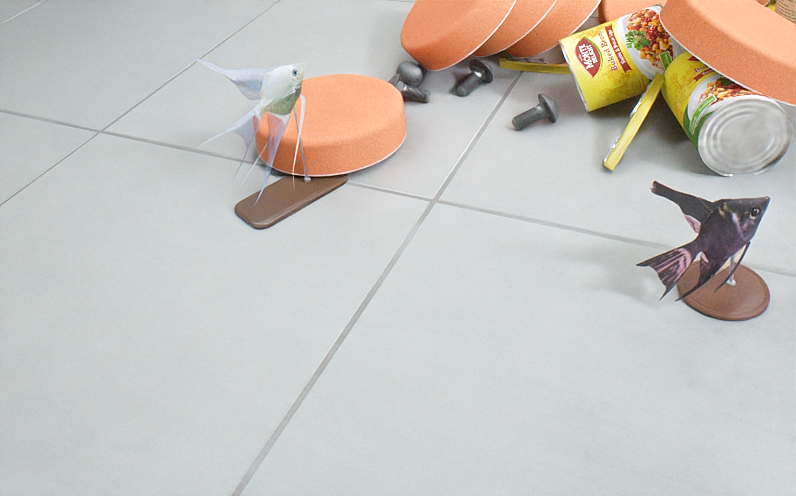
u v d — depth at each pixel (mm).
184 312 645
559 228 677
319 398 553
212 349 606
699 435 492
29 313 667
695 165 729
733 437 488
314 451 517
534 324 587
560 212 695
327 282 655
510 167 763
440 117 858
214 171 821
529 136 805
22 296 687
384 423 529
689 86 735
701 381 526
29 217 790
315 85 877
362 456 509
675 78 761
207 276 680
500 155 782
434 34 874
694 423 500
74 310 663
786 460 471
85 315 656
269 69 720
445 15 887
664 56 778
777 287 589
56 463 534
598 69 790
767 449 479
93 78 1054
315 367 578
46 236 759
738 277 597
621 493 466
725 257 580
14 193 835
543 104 813
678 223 664
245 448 525
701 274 582
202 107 946
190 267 693
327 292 644
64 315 660
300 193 760
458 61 873
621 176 729
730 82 707
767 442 483
